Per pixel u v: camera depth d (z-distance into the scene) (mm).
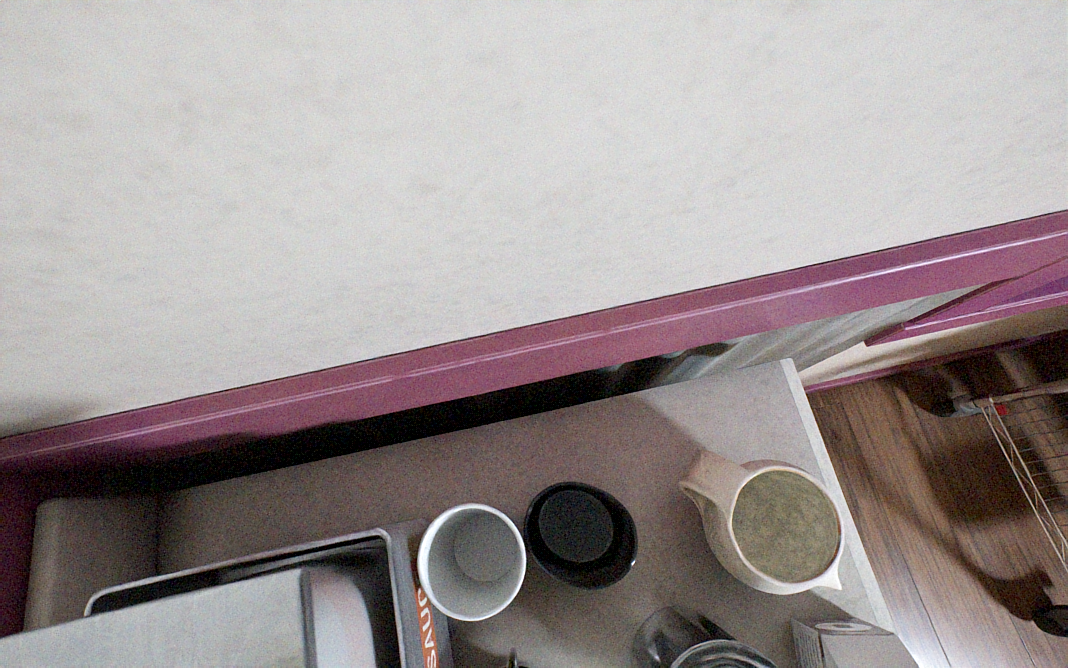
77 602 369
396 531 346
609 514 442
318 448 631
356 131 148
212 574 434
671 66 150
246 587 240
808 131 198
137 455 397
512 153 173
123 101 123
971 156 249
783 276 353
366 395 368
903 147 226
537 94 150
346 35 119
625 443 465
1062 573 1226
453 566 421
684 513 445
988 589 1221
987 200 311
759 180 226
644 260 286
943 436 1329
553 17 126
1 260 170
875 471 1309
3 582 346
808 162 220
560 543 437
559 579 359
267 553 326
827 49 157
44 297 195
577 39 134
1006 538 1252
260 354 298
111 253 178
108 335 235
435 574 377
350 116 142
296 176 161
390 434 585
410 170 170
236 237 184
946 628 1200
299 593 239
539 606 427
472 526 443
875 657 354
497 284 275
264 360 309
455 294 276
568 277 286
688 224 254
